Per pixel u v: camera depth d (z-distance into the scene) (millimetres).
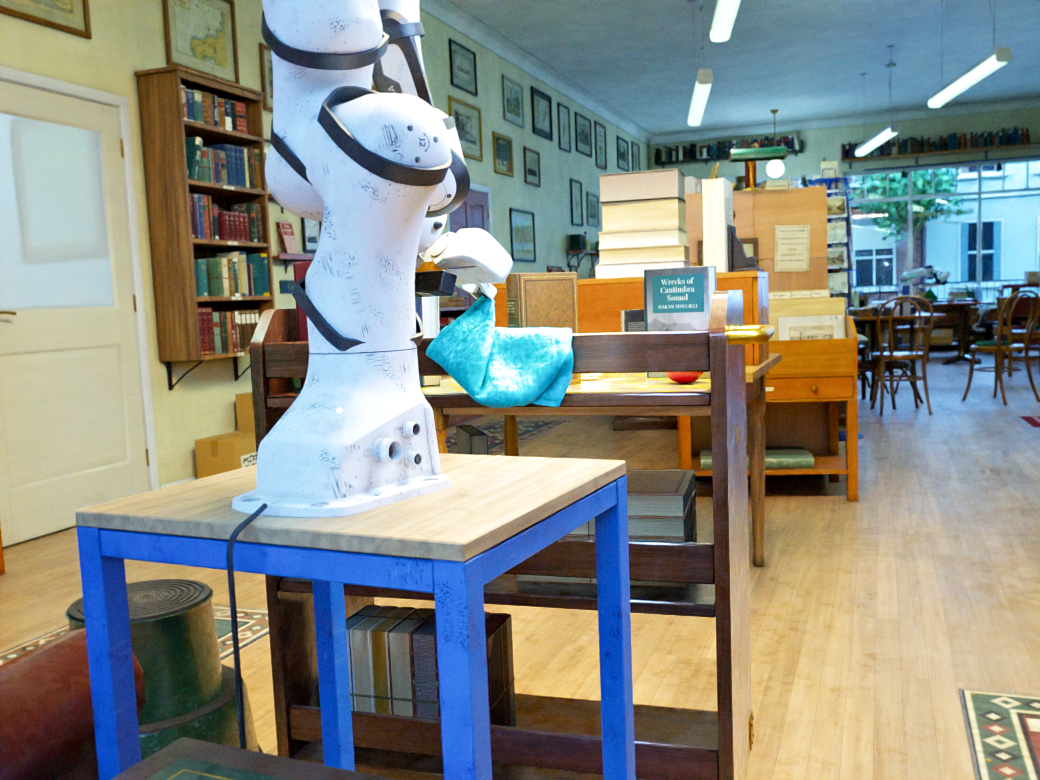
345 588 1585
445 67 8372
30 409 4288
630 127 14388
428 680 1638
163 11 5076
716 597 1397
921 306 12436
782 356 4362
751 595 3102
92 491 4619
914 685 2357
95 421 4642
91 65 4617
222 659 2722
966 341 12278
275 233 6016
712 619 2890
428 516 838
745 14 8896
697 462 4733
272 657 1638
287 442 891
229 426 5586
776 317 4539
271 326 1611
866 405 7886
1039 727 2099
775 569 3379
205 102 5020
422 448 967
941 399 8085
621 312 2901
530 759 1521
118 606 939
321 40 900
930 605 2936
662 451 6003
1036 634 2661
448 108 8427
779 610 2947
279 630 1628
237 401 5530
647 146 15605
